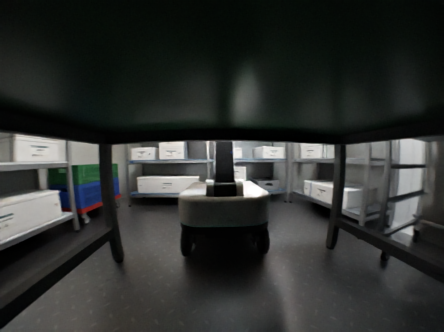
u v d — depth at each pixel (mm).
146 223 1156
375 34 88
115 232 620
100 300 383
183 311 407
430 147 541
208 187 697
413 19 56
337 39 110
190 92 266
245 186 943
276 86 238
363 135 520
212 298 473
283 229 1050
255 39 131
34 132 251
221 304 445
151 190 1595
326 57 143
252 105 340
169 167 2051
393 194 783
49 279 248
